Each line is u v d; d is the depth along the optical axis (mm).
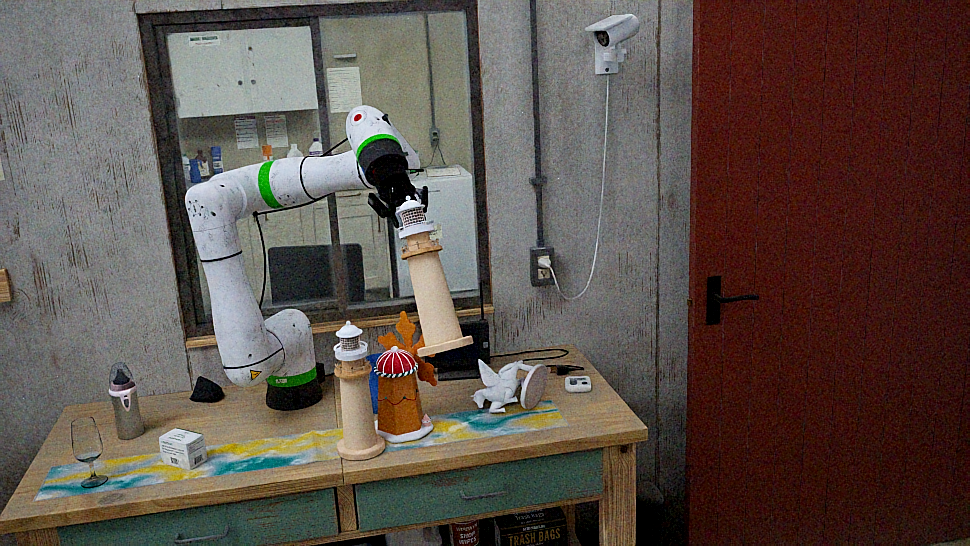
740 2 2356
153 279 2412
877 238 2641
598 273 2685
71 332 2403
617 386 2803
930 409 2856
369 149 1906
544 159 2554
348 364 2022
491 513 2153
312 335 2381
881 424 2830
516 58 2459
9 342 2376
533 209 2587
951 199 2659
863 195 2591
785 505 2835
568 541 2781
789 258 2596
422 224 1788
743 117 2446
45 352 2403
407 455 2070
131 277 2398
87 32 2214
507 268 2619
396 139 1946
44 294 2362
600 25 2335
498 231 2583
